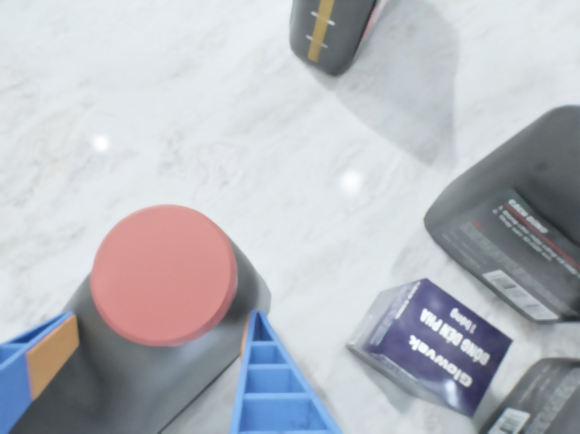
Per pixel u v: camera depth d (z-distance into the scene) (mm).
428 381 254
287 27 411
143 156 370
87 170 363
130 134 374
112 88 382
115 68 387
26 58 382
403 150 392
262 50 403
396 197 381
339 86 401
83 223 353
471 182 296
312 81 400
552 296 303
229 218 364
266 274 356
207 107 386
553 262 273
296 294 354
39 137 367
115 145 370
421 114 402
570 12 443
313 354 344
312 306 353
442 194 357
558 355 360
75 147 367
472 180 296
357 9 318
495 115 408
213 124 382
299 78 400
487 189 275
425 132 398
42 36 388
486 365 259
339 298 356
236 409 94
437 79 412
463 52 421
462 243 335
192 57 396
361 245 368
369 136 392
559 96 419
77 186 360
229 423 327
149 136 375
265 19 411
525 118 410
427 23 426
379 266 365
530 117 411
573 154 233
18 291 337
